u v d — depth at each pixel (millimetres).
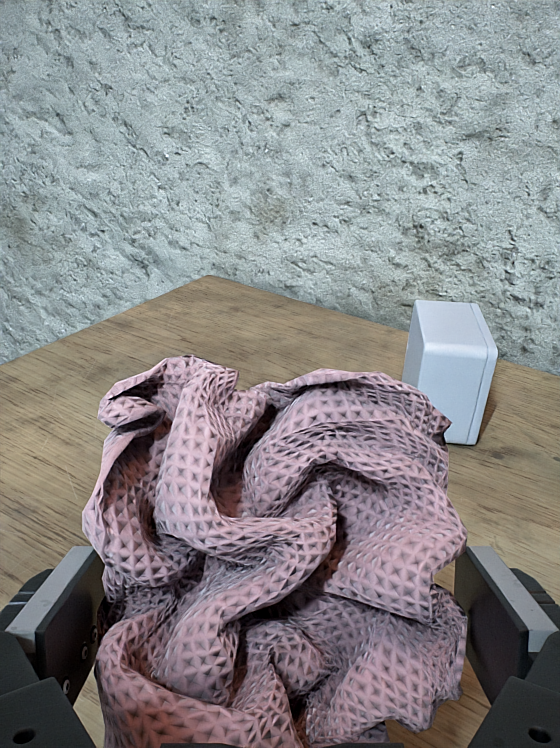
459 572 136
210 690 118
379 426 132
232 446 132
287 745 117
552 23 450
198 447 122
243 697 125
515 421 471
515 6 457
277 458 132
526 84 472
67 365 500
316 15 533
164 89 645
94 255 806
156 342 546
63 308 883
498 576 120
